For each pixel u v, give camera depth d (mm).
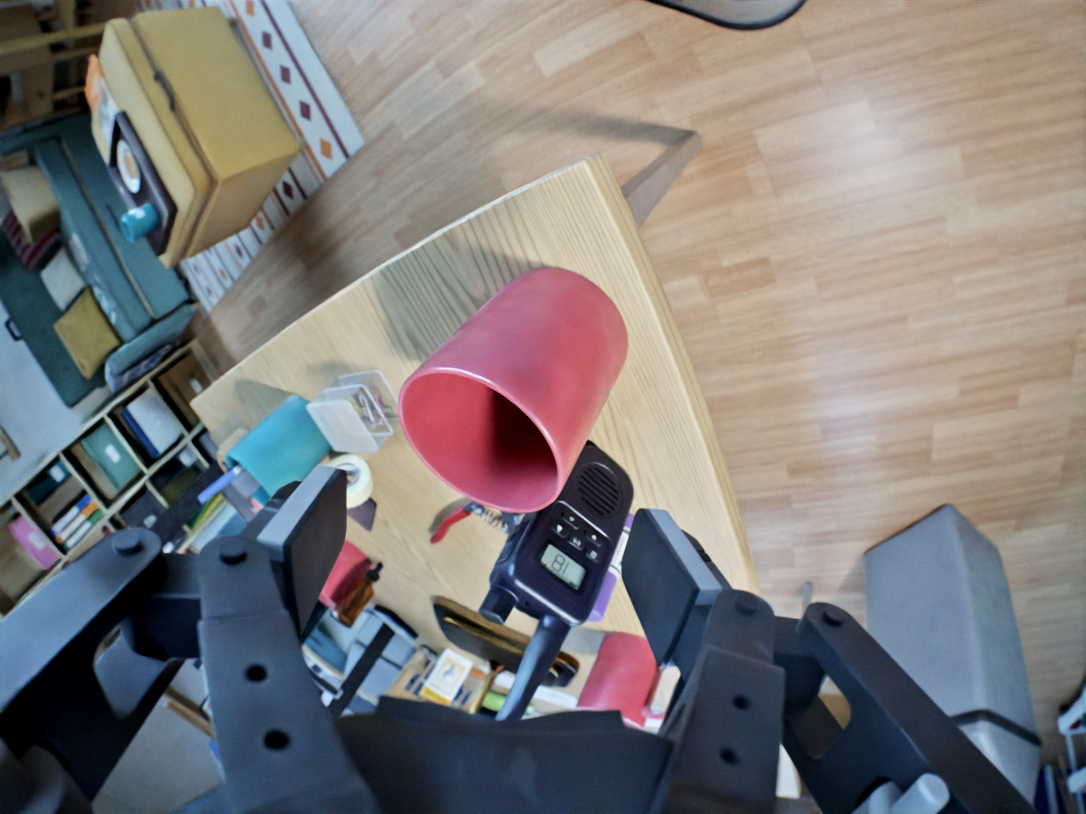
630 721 384
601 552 258
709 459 272
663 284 996
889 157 623
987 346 704
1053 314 584
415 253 269
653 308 230
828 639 63
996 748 462
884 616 942
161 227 947
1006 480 825
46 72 954
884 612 951
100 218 1502
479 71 847
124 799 1396
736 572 326
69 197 1327
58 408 1731
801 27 561
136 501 1849
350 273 1382
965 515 943
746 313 949
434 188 1077
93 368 1749
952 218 619
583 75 780
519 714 188
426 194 1097
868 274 770
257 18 904
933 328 754
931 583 852
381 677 2233
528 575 225
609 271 226
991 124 486
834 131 648
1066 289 545
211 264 1726
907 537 1028
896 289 755
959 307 700
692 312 1006
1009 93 438
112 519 1898
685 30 651
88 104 1442
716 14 548
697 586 79
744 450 1167
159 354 1861
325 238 1335
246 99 931
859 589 1288
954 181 580
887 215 686
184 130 795
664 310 241
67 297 1628
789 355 958
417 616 772
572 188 207
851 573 1261
